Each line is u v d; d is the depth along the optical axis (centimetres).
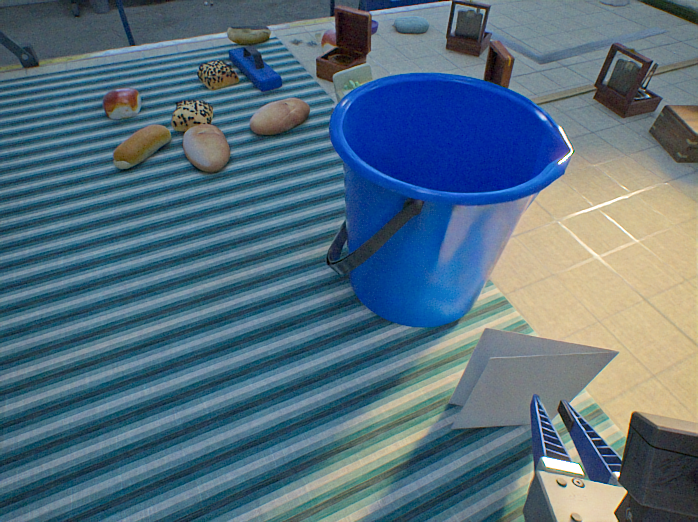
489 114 58.8
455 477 49.3
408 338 61.7
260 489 48.1
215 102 105.0
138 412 53.6
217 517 46.1
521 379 43.7
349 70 88.6
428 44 131.3
